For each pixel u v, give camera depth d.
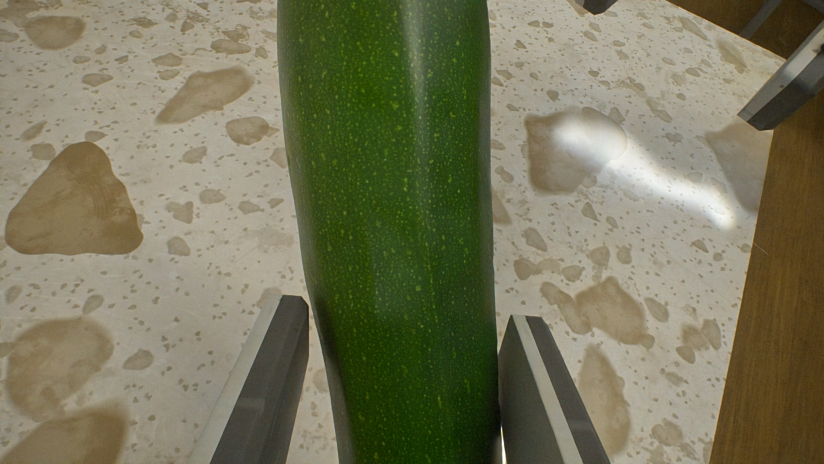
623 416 0.267
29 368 0.230
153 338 0.247
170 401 0.233
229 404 0.075
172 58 0.351
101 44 0.346
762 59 0.487
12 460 0.210
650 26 0.483
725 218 0.360
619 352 0.287
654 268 0.325
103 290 0.255
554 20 0.459
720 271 0.333
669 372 0.286
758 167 0.398
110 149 0.302
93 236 0.270
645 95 0.422
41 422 0.219
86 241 0.268
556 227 0.329
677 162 0.384
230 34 0.374
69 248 0.264
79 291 0.253
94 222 0.274
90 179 0.288
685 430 0.269
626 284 0.314
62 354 0.236
